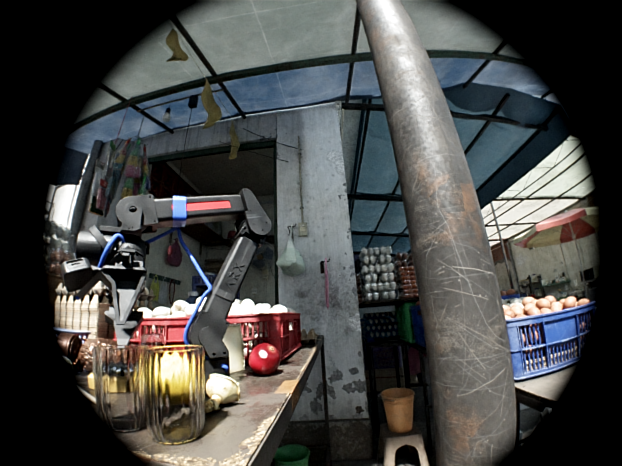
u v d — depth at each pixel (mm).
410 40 179
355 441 1573
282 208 2091
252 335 715
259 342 712
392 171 3714
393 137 177
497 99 2262
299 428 1613
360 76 1962
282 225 2048
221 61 1540
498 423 105
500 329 120
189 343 456
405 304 1844
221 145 2333
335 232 2009
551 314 651
